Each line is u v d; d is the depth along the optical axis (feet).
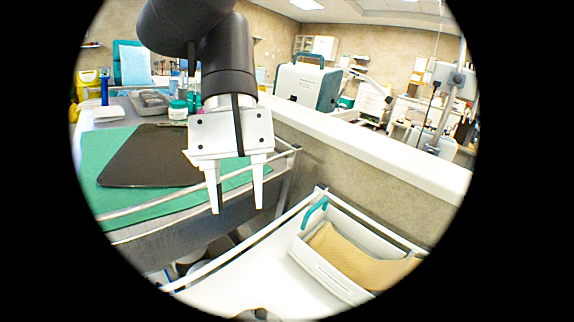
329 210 1.202
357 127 1.843
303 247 0.896
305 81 2.817
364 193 1.447
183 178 1.154
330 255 0.942
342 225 1.139
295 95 2.982
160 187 1.064
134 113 2.052
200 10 0.516
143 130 1.673
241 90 0.683
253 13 14.195
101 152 1.233
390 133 6.252
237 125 0.670
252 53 0.803
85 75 7.417
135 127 1.722
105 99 2.060
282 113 1.895
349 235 1.107
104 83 2.001
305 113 2.035
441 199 1.042
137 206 0.728
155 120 1.977
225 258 0.777
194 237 1.103
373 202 1.398
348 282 0.716
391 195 1.293
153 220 0.843
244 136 0.696
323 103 2.791
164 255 0.969
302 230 0.988
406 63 12.300
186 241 1.064
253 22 14.493
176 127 1.870
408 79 12.350
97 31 7.783
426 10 9.002
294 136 1.924
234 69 0.695
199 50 0.746
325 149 1.674
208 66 0.703
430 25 9.964
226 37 0.721
